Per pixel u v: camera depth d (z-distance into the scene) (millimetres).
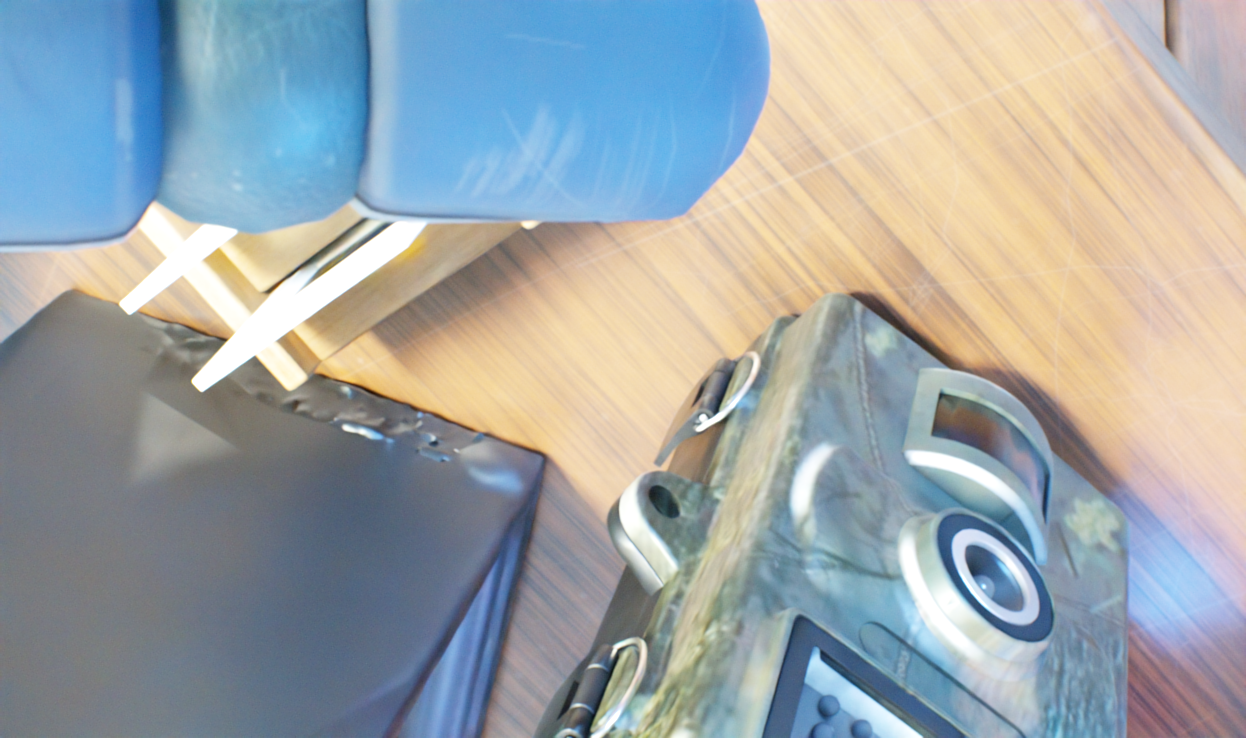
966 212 290
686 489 254
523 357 328
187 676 269
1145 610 323
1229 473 304
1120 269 289
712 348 316
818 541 237
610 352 322
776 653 215
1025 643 240
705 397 281
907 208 292
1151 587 320
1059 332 297
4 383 316
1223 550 312
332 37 63
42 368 322
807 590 232
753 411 278
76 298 343
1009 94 278
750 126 71
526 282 319
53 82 58
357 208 70
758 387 281
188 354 336
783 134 291
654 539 243
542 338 324
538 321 323
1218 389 296
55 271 345
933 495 268
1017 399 306
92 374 324
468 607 303
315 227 295
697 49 67
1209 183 277
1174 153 276
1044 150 281
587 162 67
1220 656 324
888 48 279
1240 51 380
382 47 63
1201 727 334
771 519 238
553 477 341
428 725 359
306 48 62
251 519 302
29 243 63
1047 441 293
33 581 278
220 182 64
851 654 224
